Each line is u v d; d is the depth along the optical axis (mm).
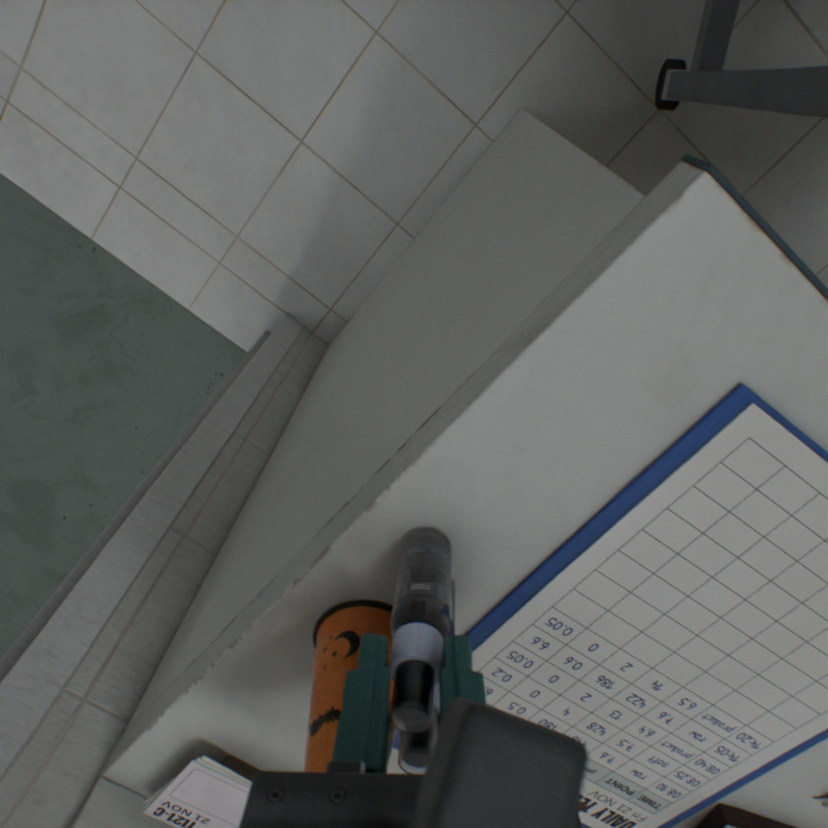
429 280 673
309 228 1141
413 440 348
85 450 1398
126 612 585
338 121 1055
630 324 283
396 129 1056
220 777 426
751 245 264
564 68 1000
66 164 1110
